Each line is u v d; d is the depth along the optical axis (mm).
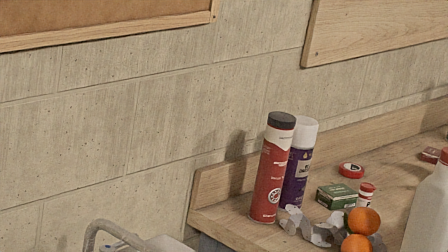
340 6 2332
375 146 2711
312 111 2446
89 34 1757
